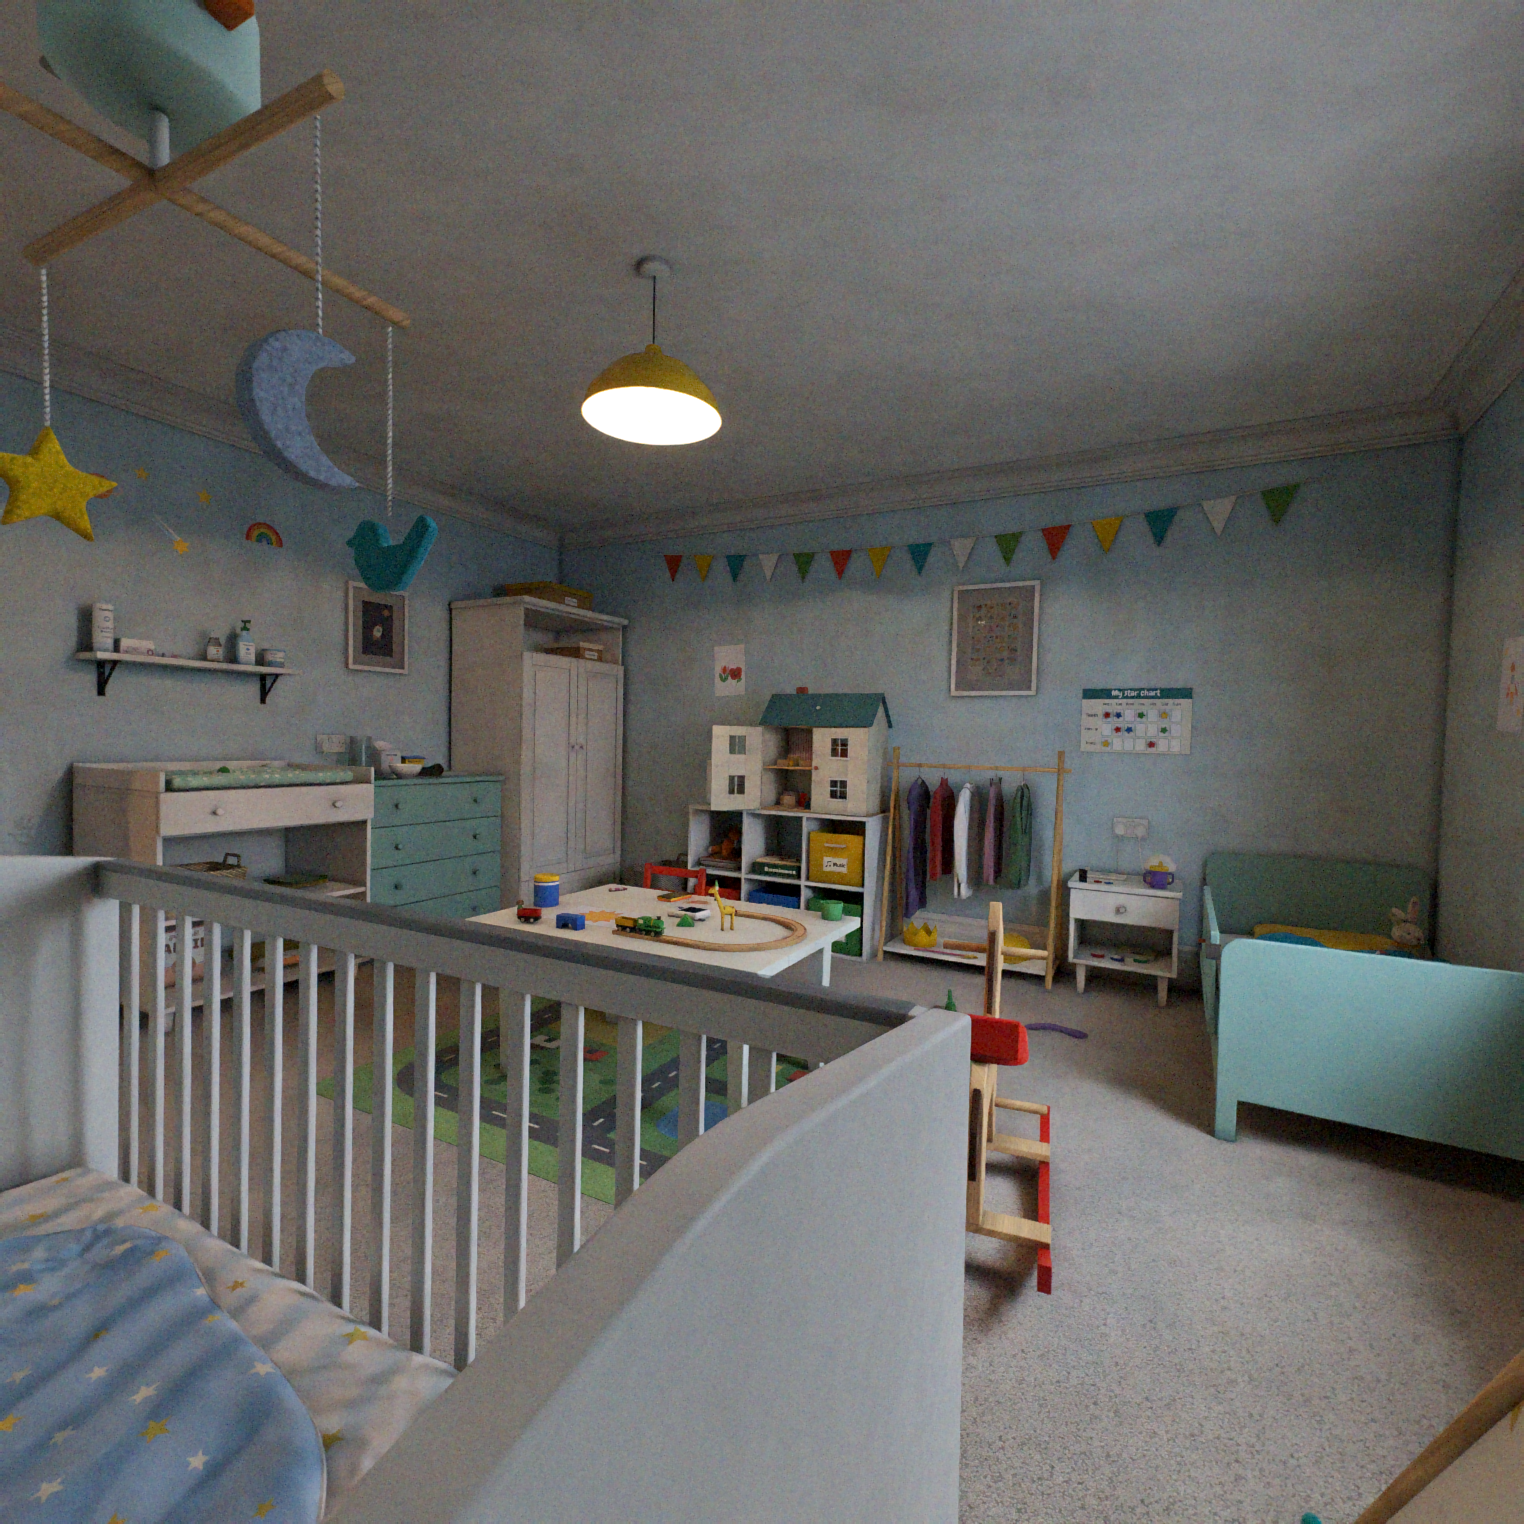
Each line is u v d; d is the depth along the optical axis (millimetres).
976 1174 1553
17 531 2851
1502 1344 1483
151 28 365
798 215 2032
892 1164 407
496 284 2377
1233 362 2756
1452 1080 1968
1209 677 3494
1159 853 3600
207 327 2690
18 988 1041
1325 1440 1263
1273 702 3384
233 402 3299
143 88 387
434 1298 1518
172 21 370
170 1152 2019
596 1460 199
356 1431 683
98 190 2027
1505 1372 457
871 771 3920
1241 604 3433
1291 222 2030
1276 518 3356
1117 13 1468
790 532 4453
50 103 1754
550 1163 1985
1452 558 3103
